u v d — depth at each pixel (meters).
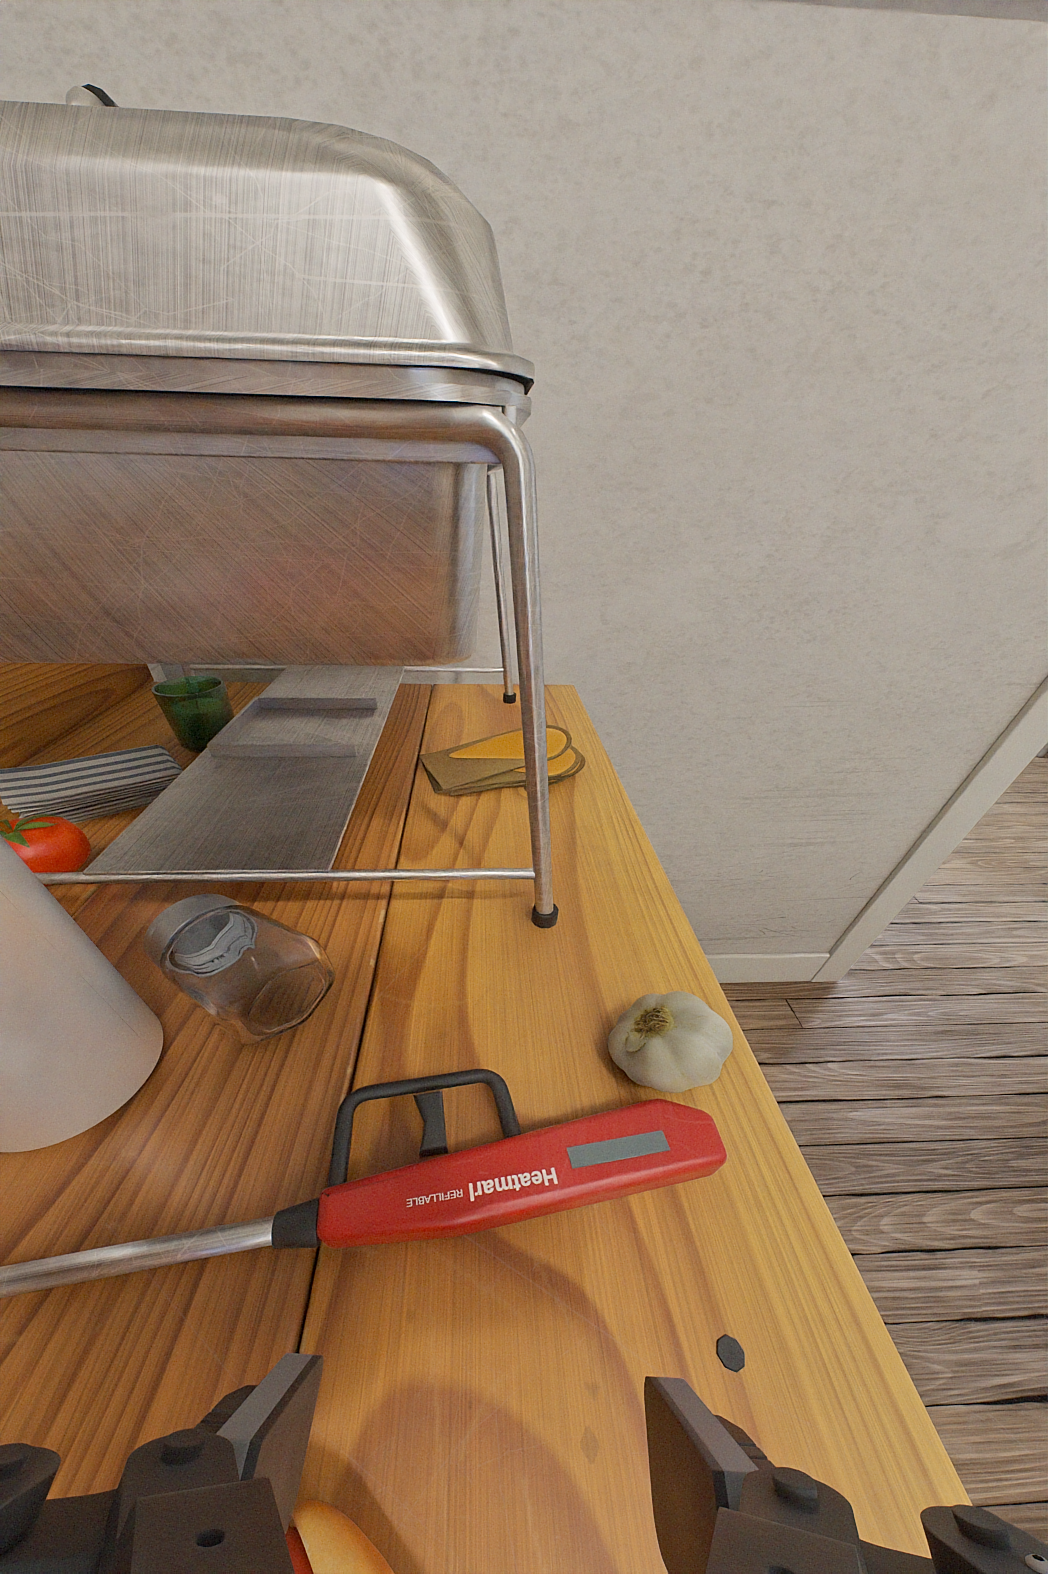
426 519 0.174
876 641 0.689
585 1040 0.235
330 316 0.135
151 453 0.154
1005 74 0.390
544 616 0.650
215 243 0.127
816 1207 0.182
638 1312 0.158
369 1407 0.141
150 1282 0.161
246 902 0.306
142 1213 0.176
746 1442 0.084
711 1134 0.184
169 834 0.286
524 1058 0.227
